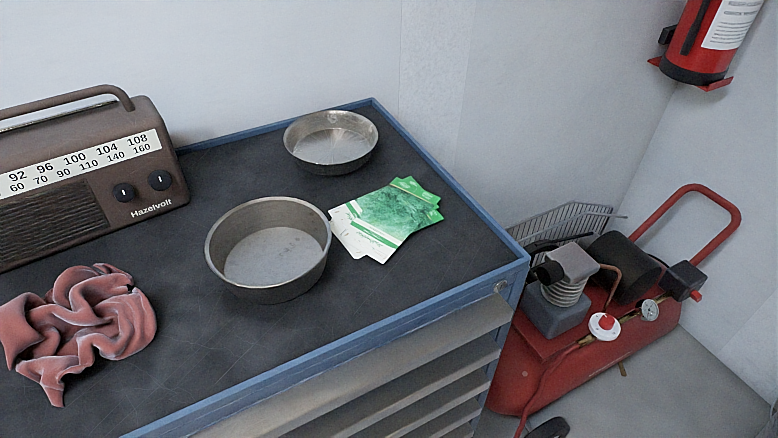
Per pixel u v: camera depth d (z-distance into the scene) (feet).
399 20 2.807
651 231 5.554
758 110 4.163
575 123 4.308
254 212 2.143
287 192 2.417
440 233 2.228
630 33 3.896
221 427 1.680
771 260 4.468
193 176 2.495
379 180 2.496
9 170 1.789
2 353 1.755
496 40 3.258
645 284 4.099
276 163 2.584
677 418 4.821
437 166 2.537
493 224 2.233
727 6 3.495
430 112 3.372
